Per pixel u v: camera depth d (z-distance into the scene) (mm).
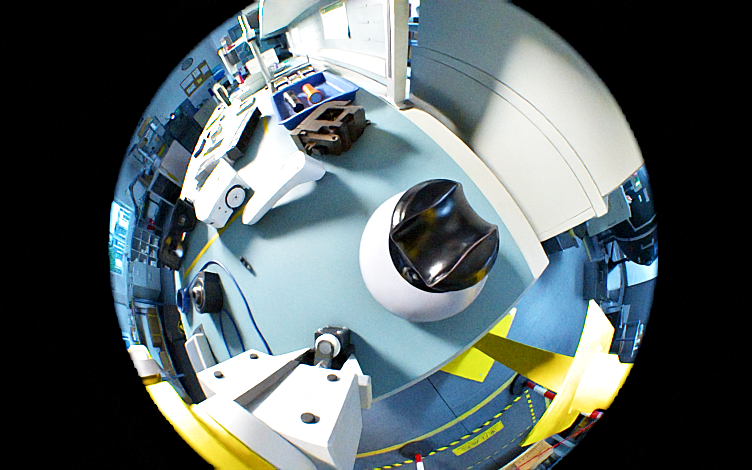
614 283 472
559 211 186
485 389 745
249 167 250
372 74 269
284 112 288
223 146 230
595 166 77
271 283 193
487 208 209
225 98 356
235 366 56
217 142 256
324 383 67
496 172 293
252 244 208
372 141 243
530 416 567
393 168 227
